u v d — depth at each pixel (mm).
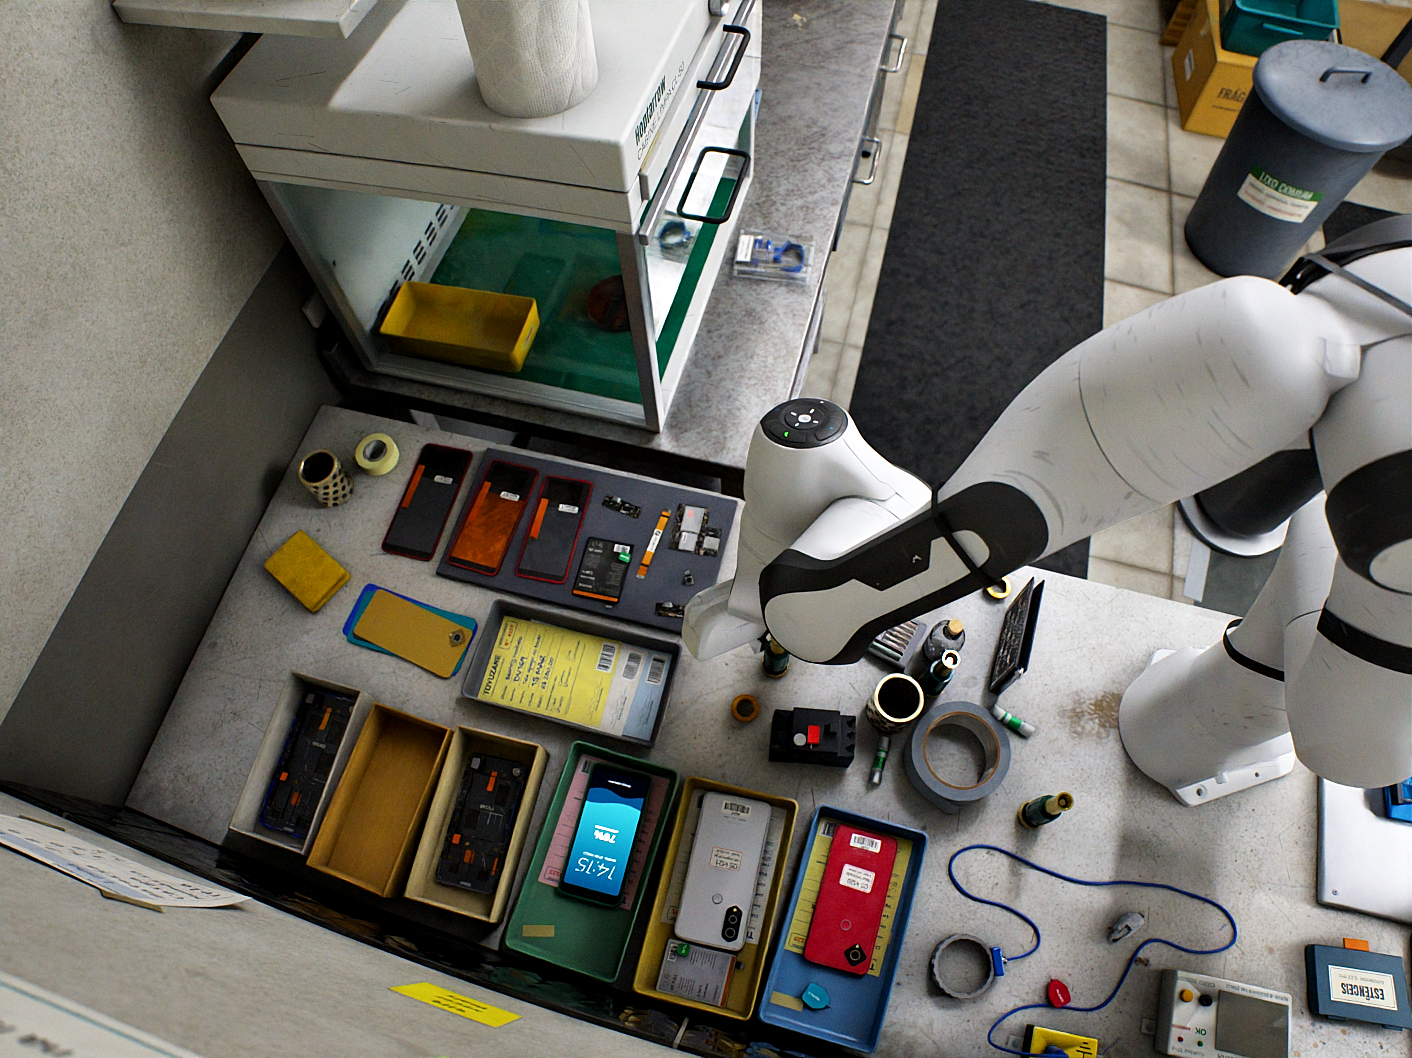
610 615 1018
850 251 2381
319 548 1062
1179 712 835
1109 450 452
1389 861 849
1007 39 2825
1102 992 820
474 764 940
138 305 812
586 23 688
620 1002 769
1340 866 850
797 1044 813
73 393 759
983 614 1012
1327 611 573
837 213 1300
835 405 694
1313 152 1872
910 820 910
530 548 1057
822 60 1476
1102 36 2837
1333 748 581
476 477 1106
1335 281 411
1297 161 1913
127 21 700
